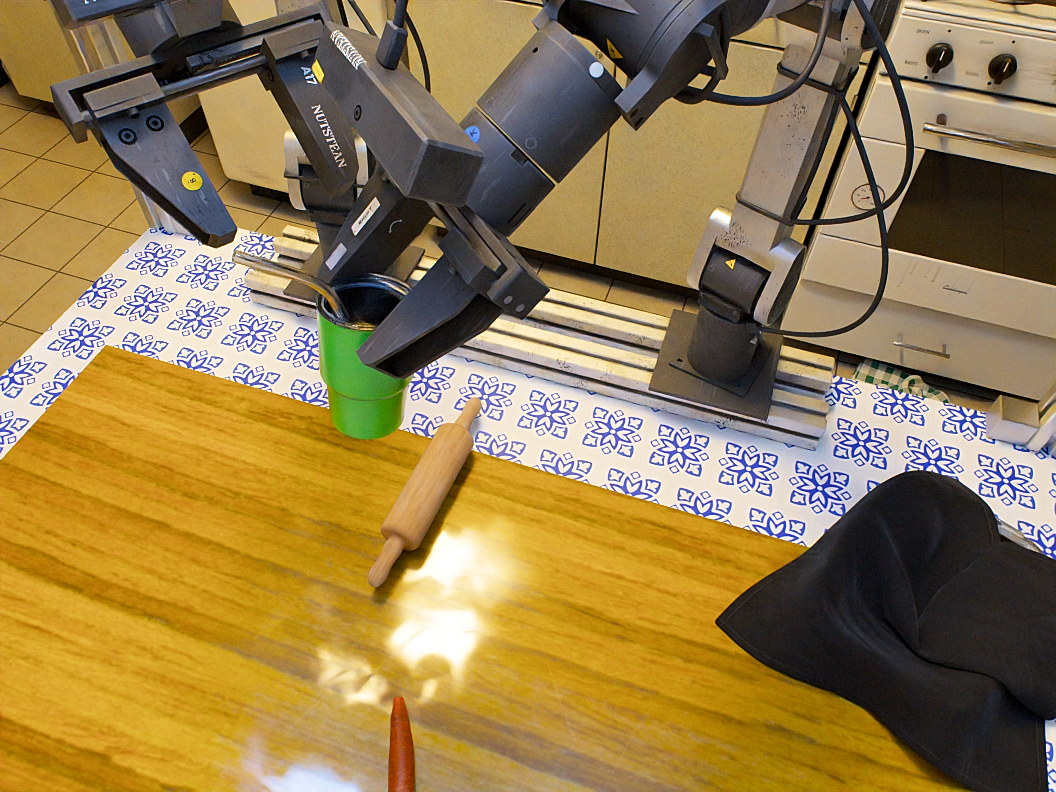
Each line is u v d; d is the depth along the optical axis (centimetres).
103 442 85.9
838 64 61.0
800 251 72.7
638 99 37.5
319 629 73.2
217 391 90.5
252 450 85.5
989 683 66.2
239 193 233.8
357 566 77.2
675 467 85.2
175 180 40.2
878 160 150.0
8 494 81.6
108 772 65.3
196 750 66.5
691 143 169.8
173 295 100.2
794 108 64.8
